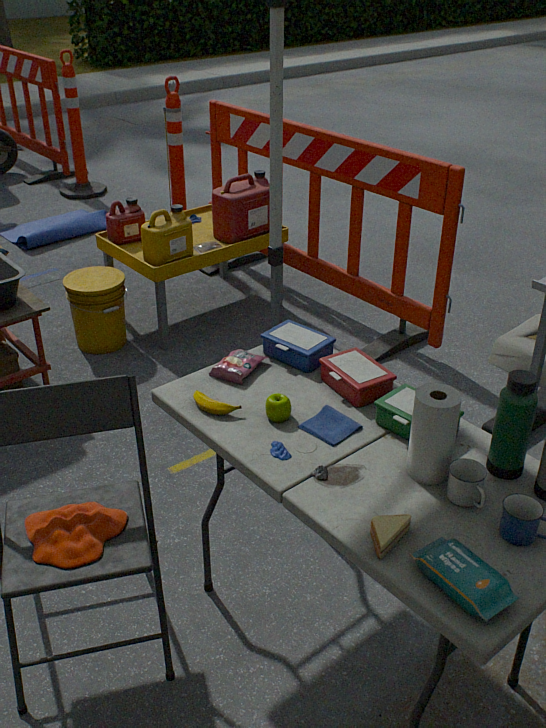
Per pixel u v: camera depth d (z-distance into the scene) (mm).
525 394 1751
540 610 1540
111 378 2154
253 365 2291
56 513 2107
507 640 1475
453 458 1941
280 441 2004
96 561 2013
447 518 1745
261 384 2252
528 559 1633
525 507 1704
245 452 1962
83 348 3903
